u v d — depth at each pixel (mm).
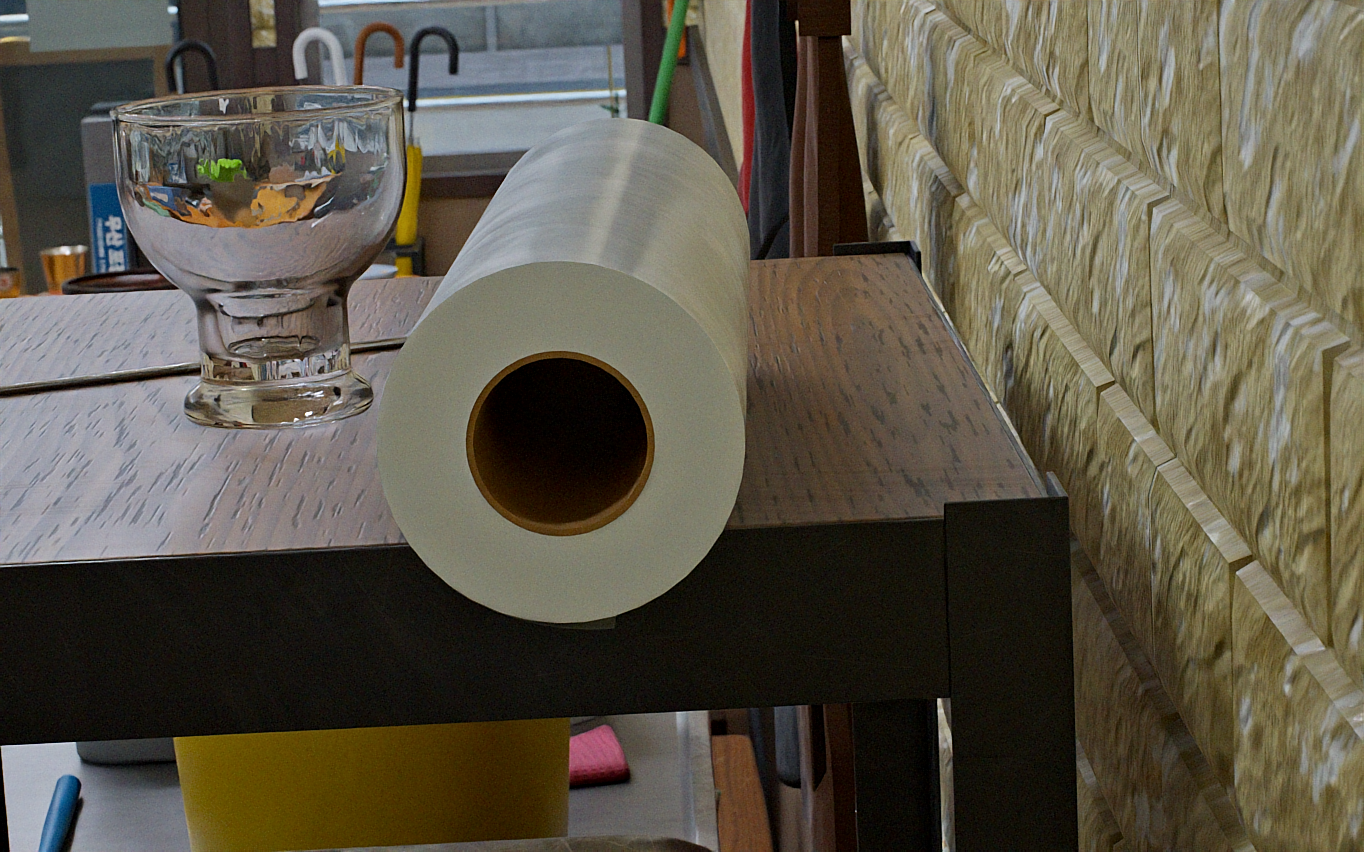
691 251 837
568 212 830
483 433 783
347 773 1602
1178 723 899
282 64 7325
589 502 785
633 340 752
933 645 844
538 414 871
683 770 1973
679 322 752
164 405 1039
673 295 756
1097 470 1014
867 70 2015
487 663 842
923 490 868
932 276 1554
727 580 840
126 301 1252
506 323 752
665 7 7345
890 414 969
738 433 756
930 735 1301
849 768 1480
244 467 940
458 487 759
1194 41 783
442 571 763
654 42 7330
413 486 760
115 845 1887
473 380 755
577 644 842
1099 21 946
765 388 1018
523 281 751
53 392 1071
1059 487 845
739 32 4329
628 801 1922
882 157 1836
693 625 842
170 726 844
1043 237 1116
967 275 1381
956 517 836
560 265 750
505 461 798
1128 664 967
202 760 1638
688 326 752
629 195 872
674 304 751
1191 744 880
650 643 842
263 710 844
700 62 6420
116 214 7128
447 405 756
